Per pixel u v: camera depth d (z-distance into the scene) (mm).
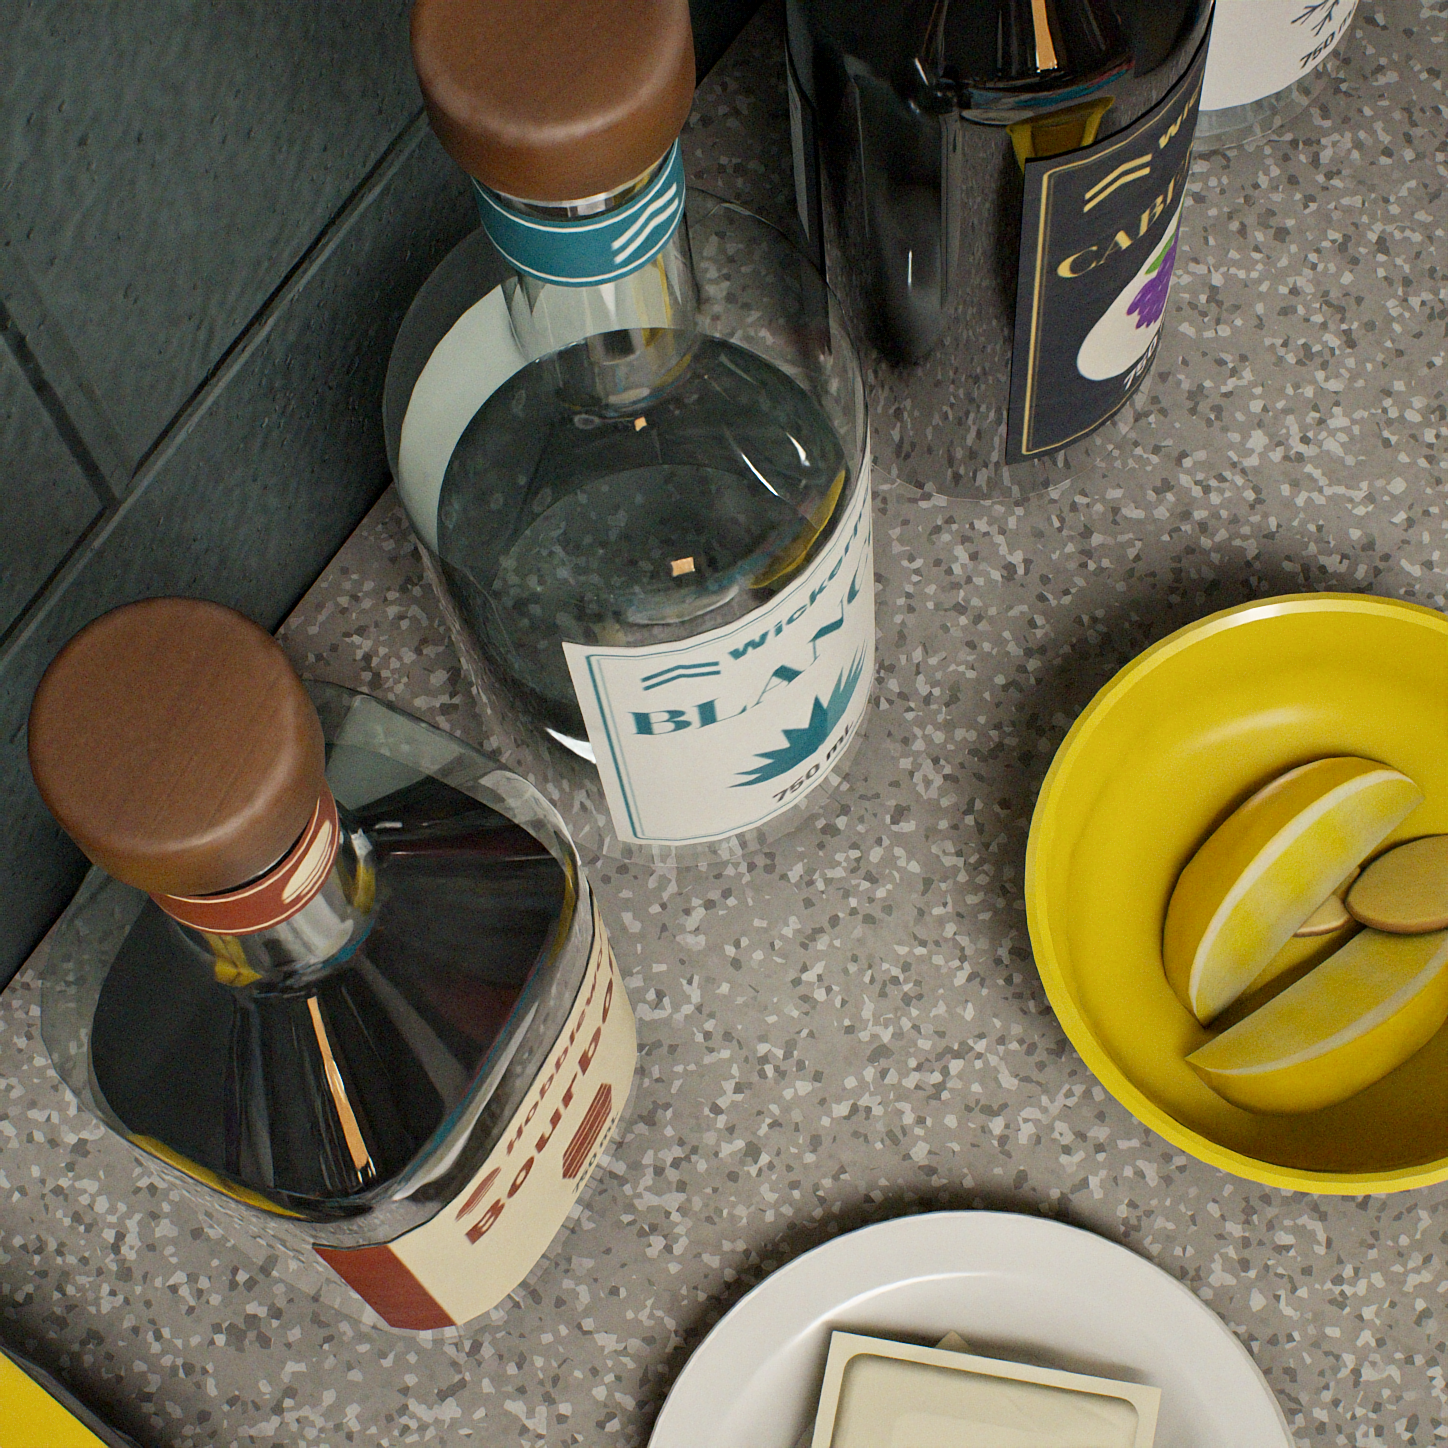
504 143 464
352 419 720
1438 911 692
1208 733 709
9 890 702
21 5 510
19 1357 652
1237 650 692
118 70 547
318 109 620
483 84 464
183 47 562
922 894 722
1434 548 739
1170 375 754
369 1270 607
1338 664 701
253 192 616
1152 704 693
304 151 625
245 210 618
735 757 658
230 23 571
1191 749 708
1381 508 743
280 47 593
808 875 724
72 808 460
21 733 663
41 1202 711
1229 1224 698
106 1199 710
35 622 640
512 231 501
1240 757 712
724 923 722
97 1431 637
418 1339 699
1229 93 741
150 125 567
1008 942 718
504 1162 604
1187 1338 675
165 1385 698
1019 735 731
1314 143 770
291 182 628
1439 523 741
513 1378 695
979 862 723
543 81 464
